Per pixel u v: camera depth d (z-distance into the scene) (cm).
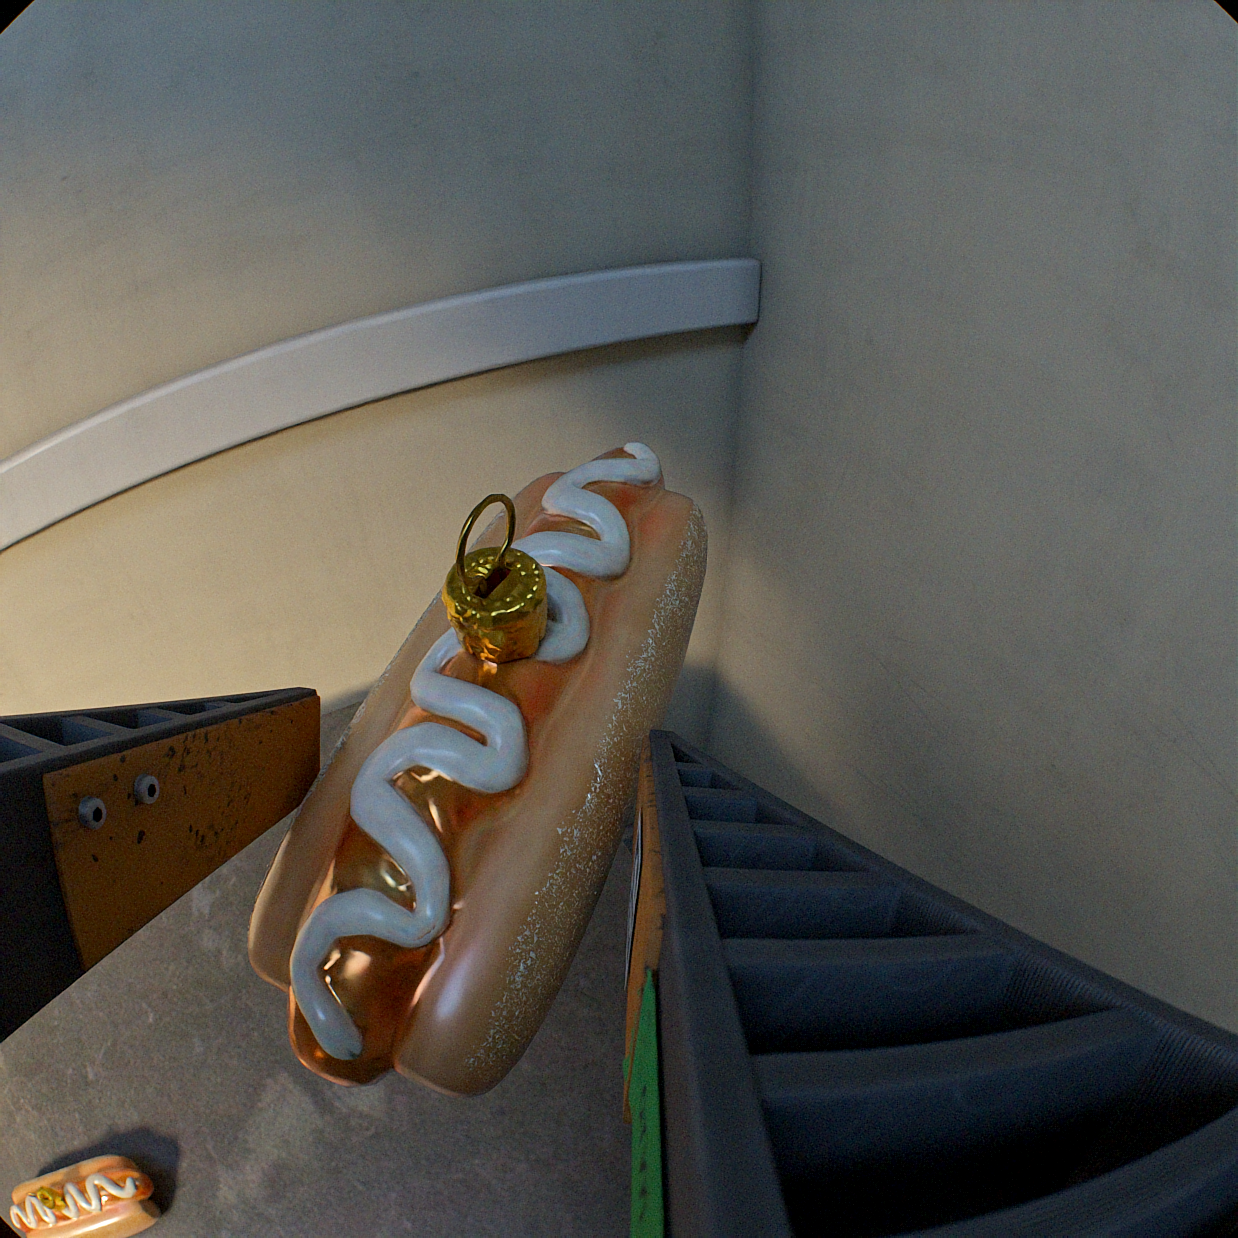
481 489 54.0
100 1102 23.3
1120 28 15.3
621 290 46.5
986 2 21.1
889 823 61.6
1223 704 26.7
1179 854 30.9
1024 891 45.9
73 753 5.2
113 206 26.2
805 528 59.6
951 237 33.7
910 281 38.4
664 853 5.5
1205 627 27.1
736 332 56.3
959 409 39.3
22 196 21.4
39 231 23.8
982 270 32.9
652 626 12.4
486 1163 25.4
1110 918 37.3
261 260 34.4
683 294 49.1
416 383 43.6
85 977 29.7
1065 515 34.5
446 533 54.9
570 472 14.2
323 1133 25.6
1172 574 28.5
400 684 11.4
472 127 35.4
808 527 59.2
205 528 43.3
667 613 12.8
